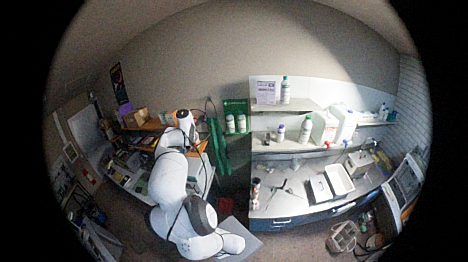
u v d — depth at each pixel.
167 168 0.250
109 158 1.326
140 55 0.778
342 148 1.019
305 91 0.809
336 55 0.600
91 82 0.960
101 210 0.760
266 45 0.689
